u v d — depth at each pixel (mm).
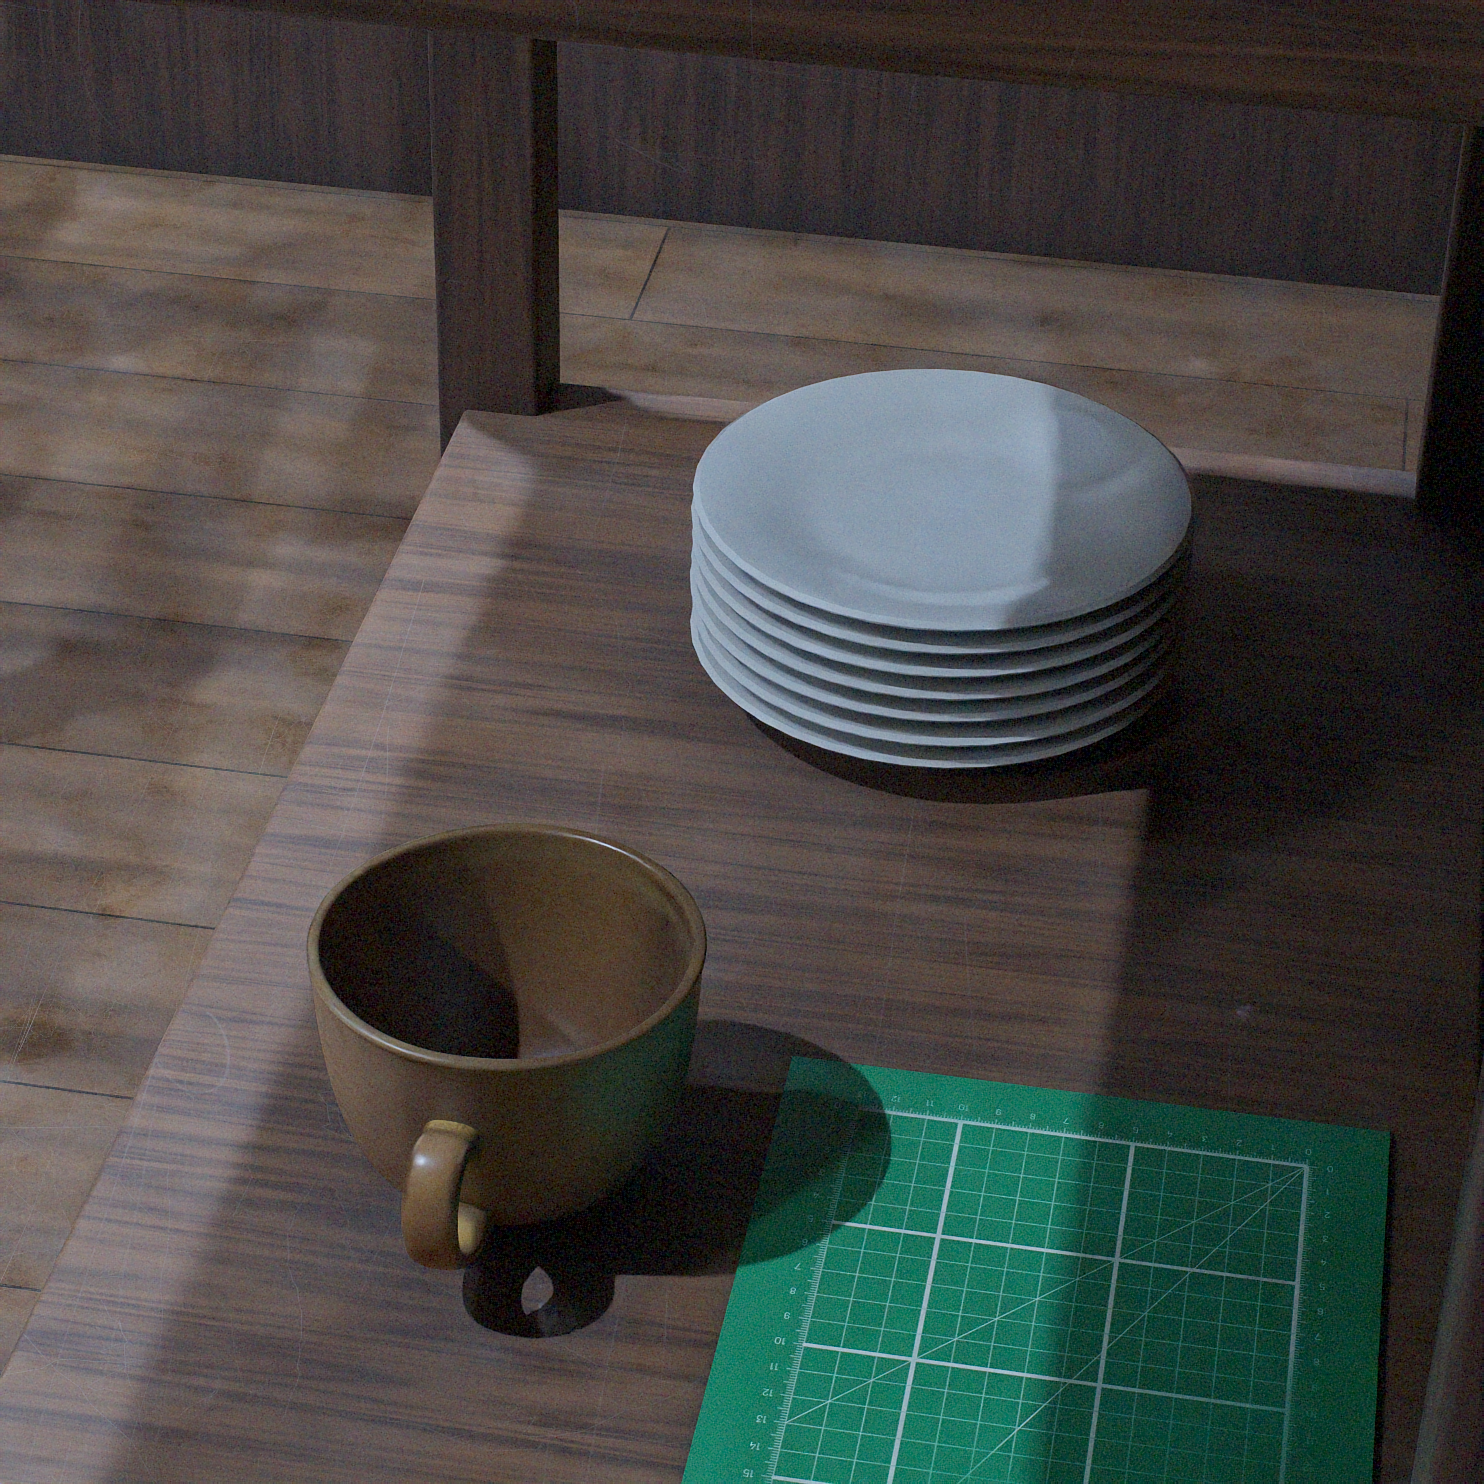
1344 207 2187
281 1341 1015
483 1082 991
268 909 1173
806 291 2197
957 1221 1056
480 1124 1001
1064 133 2192
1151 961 1160
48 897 1702
